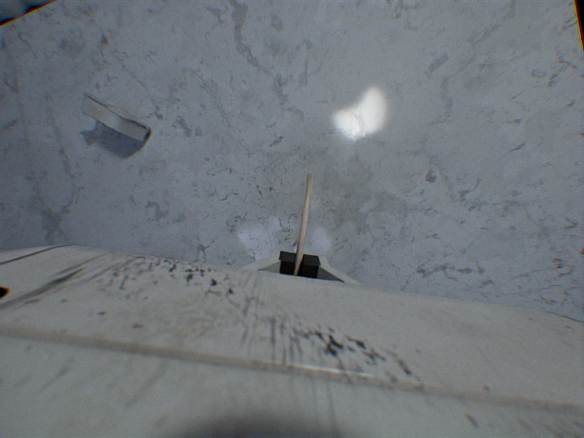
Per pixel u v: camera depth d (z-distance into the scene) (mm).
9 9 403
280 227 424
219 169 421
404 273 416
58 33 416
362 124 392
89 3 405
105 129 430
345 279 92
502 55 364
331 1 374
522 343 53
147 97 416
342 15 375
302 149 405
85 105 343
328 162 404
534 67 362
